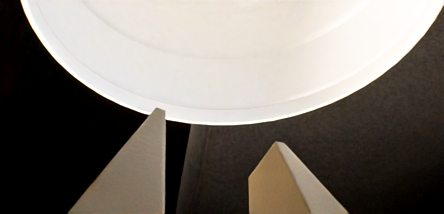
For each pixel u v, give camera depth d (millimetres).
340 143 789
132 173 133
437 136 799
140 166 135
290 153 156
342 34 211
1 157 1460
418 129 789
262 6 224
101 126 1432
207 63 216
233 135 788
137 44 211
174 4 222
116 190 128
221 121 210
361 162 806
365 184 827
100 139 1451
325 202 146
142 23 215
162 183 134
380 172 820
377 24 206
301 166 153
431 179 847
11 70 1343
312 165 804
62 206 1549
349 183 822
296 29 217
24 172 1487
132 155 137
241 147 795
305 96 210
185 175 845
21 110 1397
